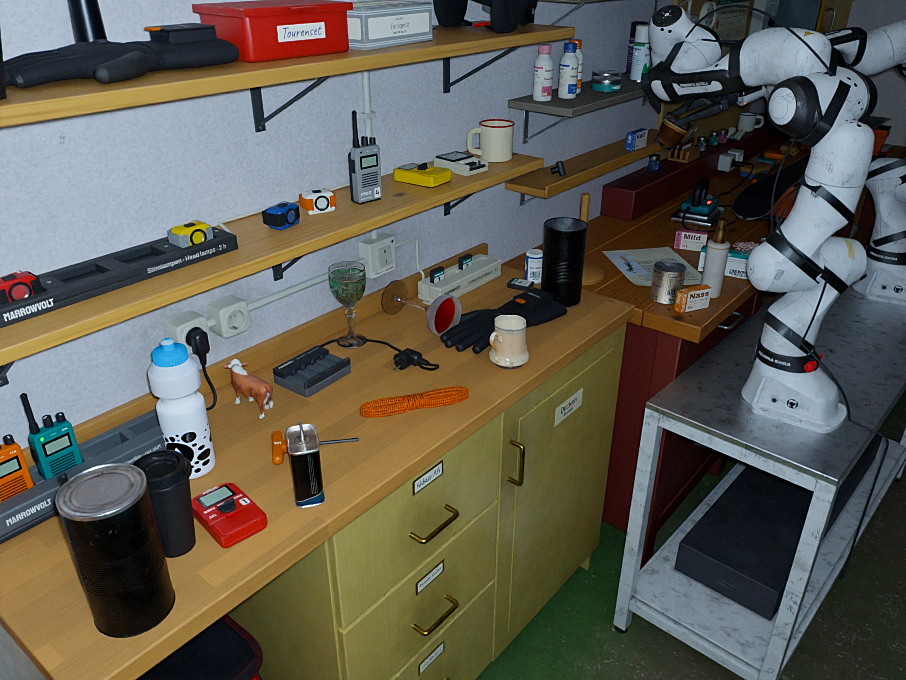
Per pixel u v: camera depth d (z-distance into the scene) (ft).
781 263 4.888
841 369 6.010
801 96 4.501
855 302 7.146
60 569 3.407
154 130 3.993
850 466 5.021
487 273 6.287
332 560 3.958
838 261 4.958
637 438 6.851
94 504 2.833
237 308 4.593
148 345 4.366
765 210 7.162
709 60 5.594
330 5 3.820
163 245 3.924
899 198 6.900
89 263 3.705
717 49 5.584
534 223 7.340
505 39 4.746
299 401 4.669
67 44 3.528
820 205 4.713
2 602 3.235
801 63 4.679
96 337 4.096
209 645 4.513
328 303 5.430
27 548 3.524
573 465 6.072
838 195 4.641
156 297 3.574
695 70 5.359
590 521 6.799
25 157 3.535
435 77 5.586
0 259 3.586
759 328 6.650
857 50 6.276
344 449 4.227
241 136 4.427
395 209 4.746
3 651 3.536
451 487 4.644
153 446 4.031
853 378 5.886
